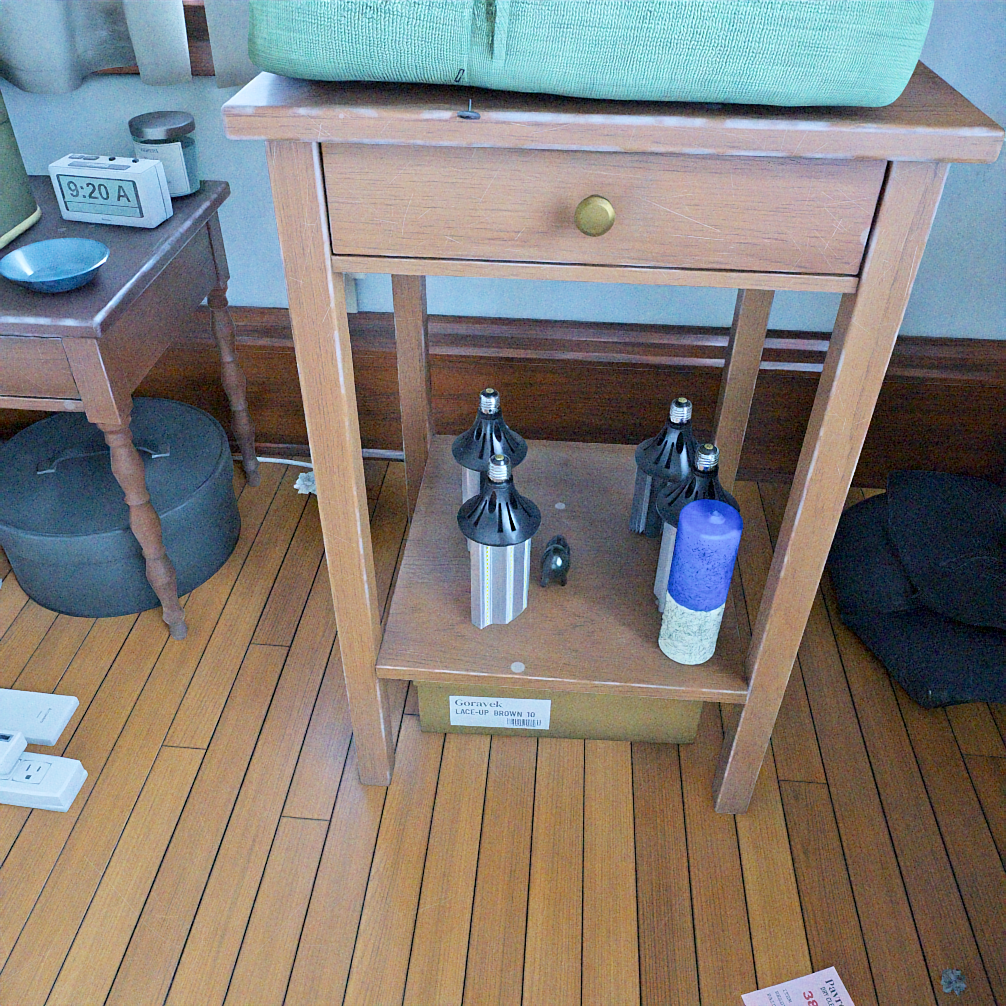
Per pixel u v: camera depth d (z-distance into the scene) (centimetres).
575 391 144.4
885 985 87.3
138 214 106.1
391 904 93.6
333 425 73.2
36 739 108.2
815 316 134.8
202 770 106.3
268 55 54.2
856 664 119.6
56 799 100.3
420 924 91.9
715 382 141.1
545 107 55.6
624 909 93.2
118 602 124.3
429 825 100.8
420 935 91.0
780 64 49.9
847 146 53.9
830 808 102.6
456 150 59.1
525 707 106.7
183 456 129.7
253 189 130.4
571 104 56.1
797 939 90.8
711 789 104.5
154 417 137.7
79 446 127.8
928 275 129.3
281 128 56.3
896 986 87.2
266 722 111.8
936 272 128.9
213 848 98.5
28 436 133.6
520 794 103.9
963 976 86.9
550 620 95.8
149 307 105.3
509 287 136.4
